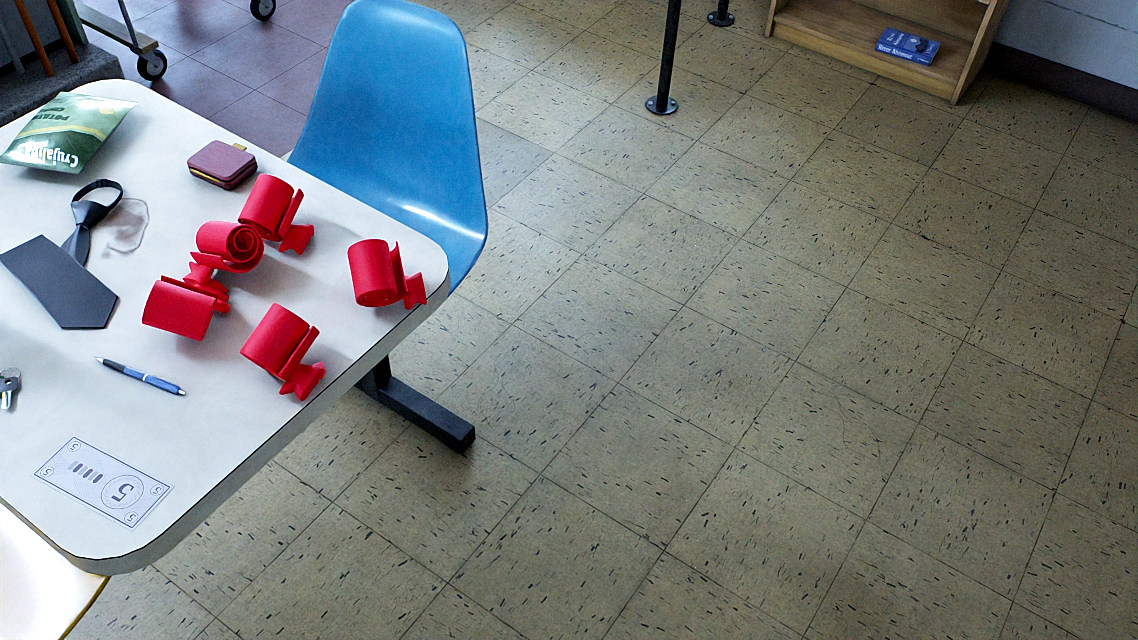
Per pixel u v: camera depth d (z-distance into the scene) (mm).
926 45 2964
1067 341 2276
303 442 2002
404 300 1263
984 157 2761
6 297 1259
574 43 3105
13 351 1197
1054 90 2995
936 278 2408
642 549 1858
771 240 2485
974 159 2753
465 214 1777
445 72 1679
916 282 2396
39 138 1420
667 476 1975
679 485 1961
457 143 1732
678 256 2431
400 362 2160
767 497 1949
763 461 2009
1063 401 2149
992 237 2523
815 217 2554
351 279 1304
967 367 2208
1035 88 3018
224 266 1239
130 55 2969
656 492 1948
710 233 2495
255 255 1286
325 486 1931
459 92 1676
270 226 1306
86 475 1077
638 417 2077
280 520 1874
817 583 1822
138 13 3139
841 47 3058
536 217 2515
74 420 1128
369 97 1783
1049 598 1817
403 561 1823
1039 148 2801
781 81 2995
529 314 2275
